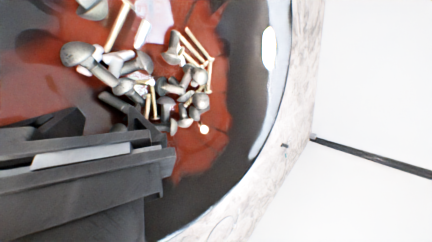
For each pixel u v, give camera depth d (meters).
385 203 0.626
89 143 0.067
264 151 0.541
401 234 0.545
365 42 0.499
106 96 0.141
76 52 0.101
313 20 0.484
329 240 0.618
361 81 0.584
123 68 0.150
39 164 0.057
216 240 0.494
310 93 0.709
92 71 0.119
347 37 0.524
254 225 0.748
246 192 0.544
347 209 0.666
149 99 0.179
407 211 0.581
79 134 0.100
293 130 0.705
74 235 0.051
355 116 0.699
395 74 0.498
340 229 0.628
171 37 0.168
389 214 0.597
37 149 0.058
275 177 0.741
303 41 0.481
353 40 0.518
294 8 0.384
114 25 0.130
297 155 0.922
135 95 0.162
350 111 0.701
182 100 0.198
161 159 0.076
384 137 0.667
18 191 0.050
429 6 0.368
